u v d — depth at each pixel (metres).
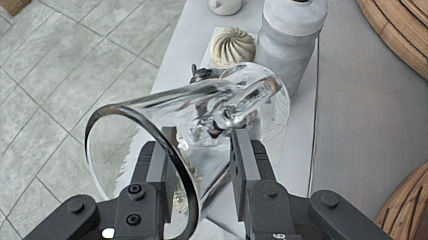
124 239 0.060
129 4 1.612
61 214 0.070
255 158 0.105
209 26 0.498
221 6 0.485
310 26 0.252
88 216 0.070
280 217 0.073
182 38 0.488
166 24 1.521
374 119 0.408
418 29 0.375
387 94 0.426
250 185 0.089
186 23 0.503
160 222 0.084
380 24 0.449
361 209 0.353
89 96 1.341
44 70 1.431
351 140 0.395
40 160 1.205
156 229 0.068
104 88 1.357
